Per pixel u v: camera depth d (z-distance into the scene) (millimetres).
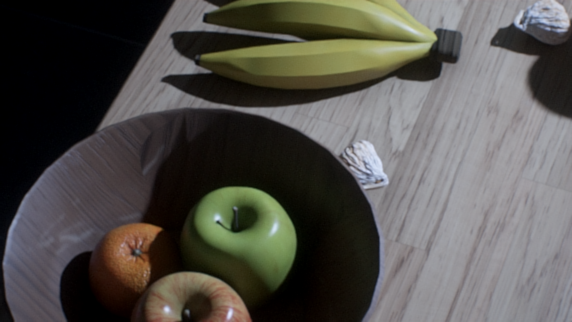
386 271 1014
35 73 2300
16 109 2257
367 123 1093
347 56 1092
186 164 1018
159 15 2369
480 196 1050
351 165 1040
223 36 1148
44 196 972
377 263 927
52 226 977
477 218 1039
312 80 1095
